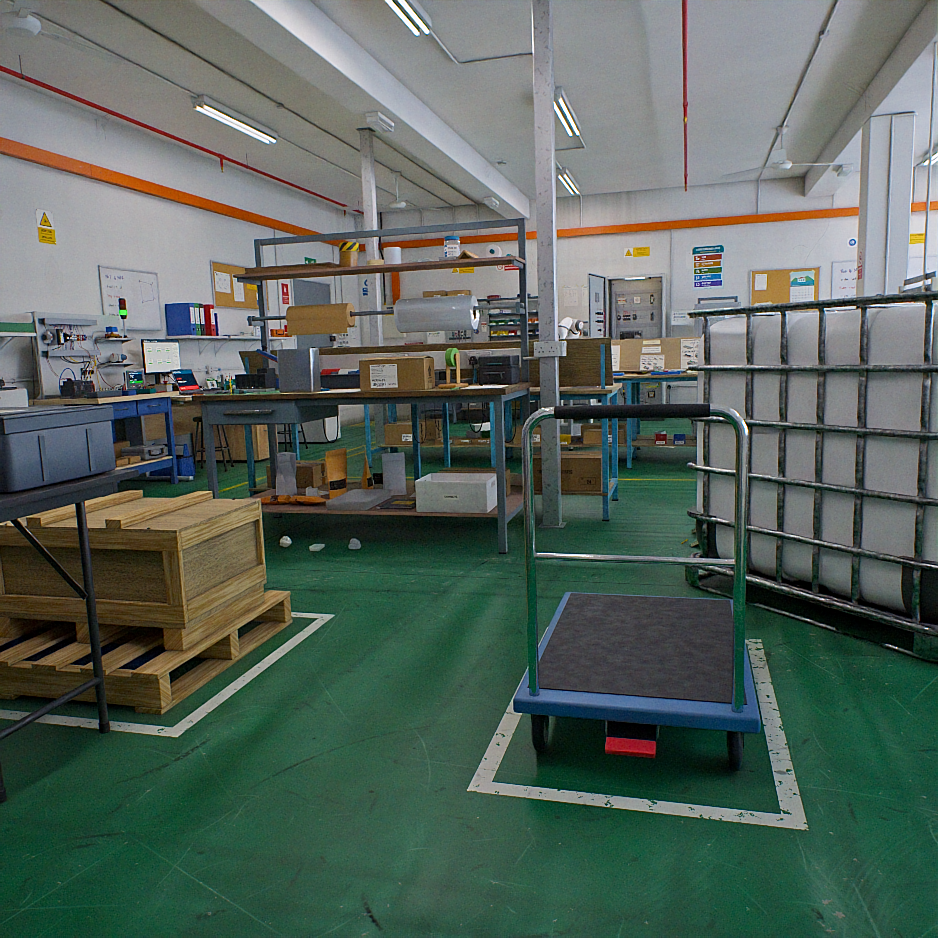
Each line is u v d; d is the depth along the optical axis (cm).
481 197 982.8
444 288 1213.3
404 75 622.7
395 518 515.5
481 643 290.2
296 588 367.4
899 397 260.4
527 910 151.4
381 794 193.1
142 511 268.0
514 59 596.7
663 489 584.6
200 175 843.2
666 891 155.3
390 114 628.5
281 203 1011.6
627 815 180.9
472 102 696.4
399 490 485.4
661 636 238.7
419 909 152.7
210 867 167.6
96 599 264.4
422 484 429.7
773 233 1082.3
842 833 171.5
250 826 181.8
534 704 199.3
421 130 689.2
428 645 290.1
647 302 1131.2
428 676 262.4
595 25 538.8
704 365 328.1
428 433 810.8
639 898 153.6
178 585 253.5
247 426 539.9
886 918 146.0
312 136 786.1
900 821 175.0
